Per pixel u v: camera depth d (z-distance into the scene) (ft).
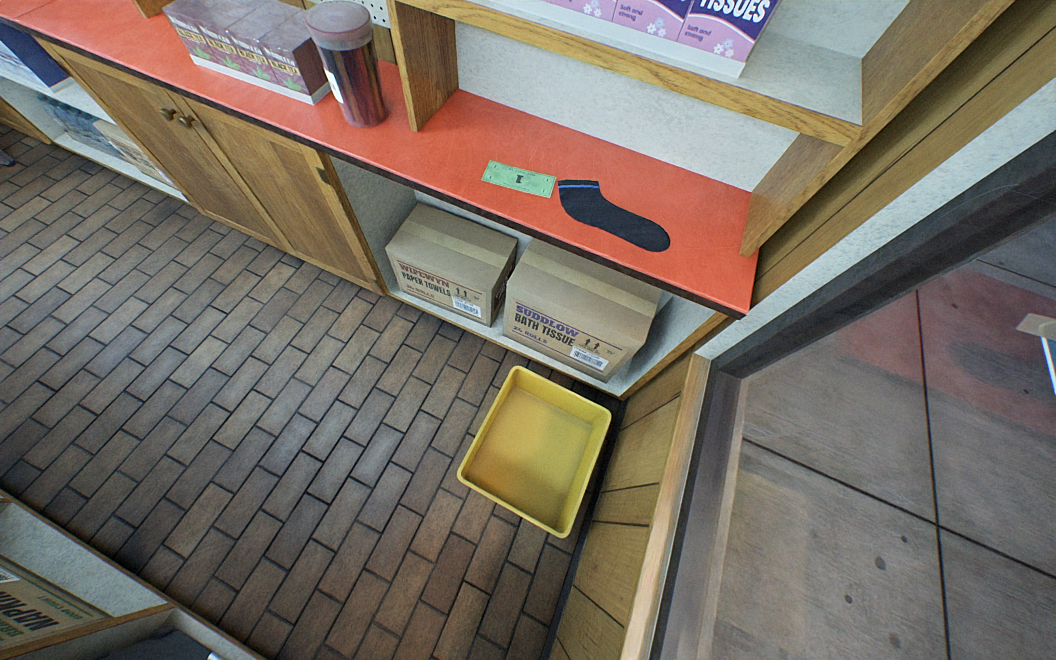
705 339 3.124
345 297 5.525
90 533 4.010
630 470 3.571
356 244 4.191
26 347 4.869
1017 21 1.421
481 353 5.267
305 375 4.952
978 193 1.455
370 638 3.772
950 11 1.493
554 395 4.638
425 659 3.727
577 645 3.027
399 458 4.563
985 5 1.325
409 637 3.796
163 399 4.690
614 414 4.997
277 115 2.951
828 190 2.228
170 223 5.916
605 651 2.514
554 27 1.985
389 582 3.993
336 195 3.515
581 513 4.423
